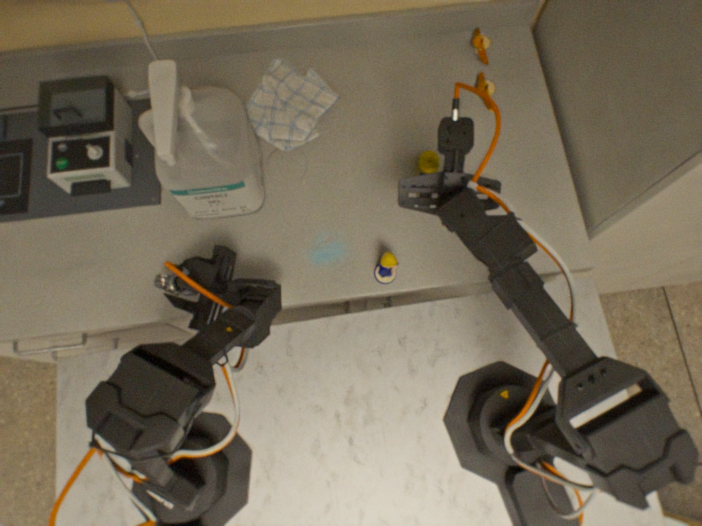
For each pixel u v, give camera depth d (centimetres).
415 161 108.5
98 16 102.8
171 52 112.8
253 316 72.2
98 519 85.8
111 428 51.2
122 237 103.3
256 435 89.9
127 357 53.9
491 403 83.8
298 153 108.9
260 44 114.0
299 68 115.1
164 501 79.3
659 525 86.0
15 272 101.0
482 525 85.9
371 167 108.1
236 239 103.3
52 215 103.9
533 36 121.6
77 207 104.4
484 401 84.9
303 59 115.8
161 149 67.5
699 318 190.0
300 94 111.6
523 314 55.6
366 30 114.0
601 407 91.6
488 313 96.4
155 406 51.6
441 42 117.4
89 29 105.7
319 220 104.6
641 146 85.6
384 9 111.1
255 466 88.4
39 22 102.2
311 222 104.4
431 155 106.9
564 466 88.7
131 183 106.1
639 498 46.6
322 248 102.8
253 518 86.1
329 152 109.0
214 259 86.9
